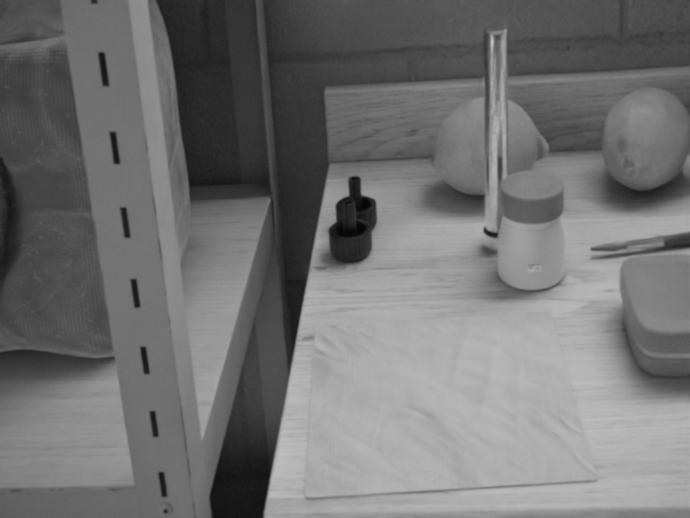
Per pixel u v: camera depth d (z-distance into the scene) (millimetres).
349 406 689
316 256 870
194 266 920
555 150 1010
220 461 1195
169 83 886
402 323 770
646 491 598
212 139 1055
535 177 802
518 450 637
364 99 1006
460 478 620
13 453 713
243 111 1037
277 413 1161
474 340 743
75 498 680
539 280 790
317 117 1038
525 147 906
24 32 835
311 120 1040
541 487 609
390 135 1017
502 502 601
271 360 1137
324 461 643
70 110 735
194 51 1023
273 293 1107
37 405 759
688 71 977
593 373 700
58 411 751
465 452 640
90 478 684
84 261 771
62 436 725
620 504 591
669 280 727
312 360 740
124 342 631
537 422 659
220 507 1218
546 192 776
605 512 589
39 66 734
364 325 772
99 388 771
